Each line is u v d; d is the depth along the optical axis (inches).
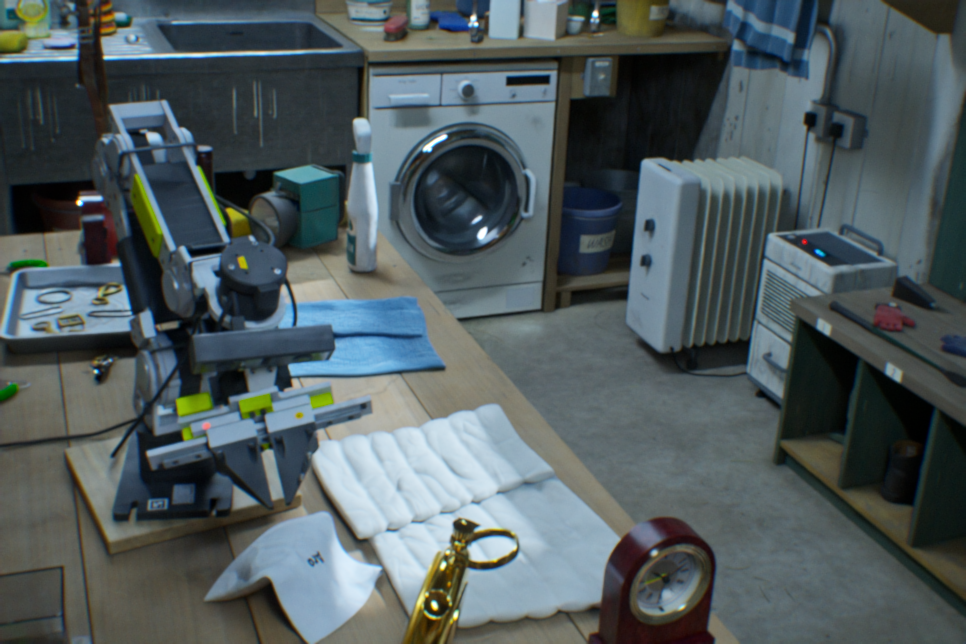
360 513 52.66
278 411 42.14
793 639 96.92
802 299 116.36
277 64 133.05
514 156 145.41
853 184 132.31
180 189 49.17
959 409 96.32
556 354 145.84
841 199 134.53
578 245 159.90
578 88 147.29
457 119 142.90
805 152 135.82
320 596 47.10
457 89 141.29
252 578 46.61
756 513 114.33
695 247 138.05
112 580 48.94
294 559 47.39
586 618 48.01
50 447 58.61
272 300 42.54
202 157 66.01
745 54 123.87
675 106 166.72
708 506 115.11
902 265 126.09
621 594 43.95
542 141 148.12
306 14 156.02
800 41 115.63
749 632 97.50
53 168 128.74
